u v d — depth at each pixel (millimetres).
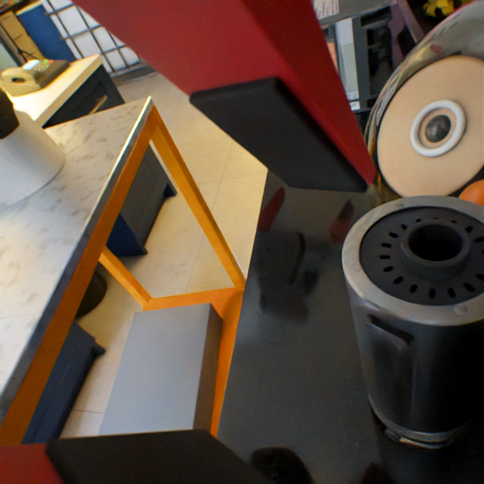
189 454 61
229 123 60
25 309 388
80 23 3230
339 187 70
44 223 500
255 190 1791
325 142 56
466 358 92
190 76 54
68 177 574
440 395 110
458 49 136
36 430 1086
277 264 252
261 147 65
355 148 61
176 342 943
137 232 1625
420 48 158
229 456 65
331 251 245
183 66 52
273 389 195
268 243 268
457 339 84
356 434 169
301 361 200
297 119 51
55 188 562
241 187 1844
